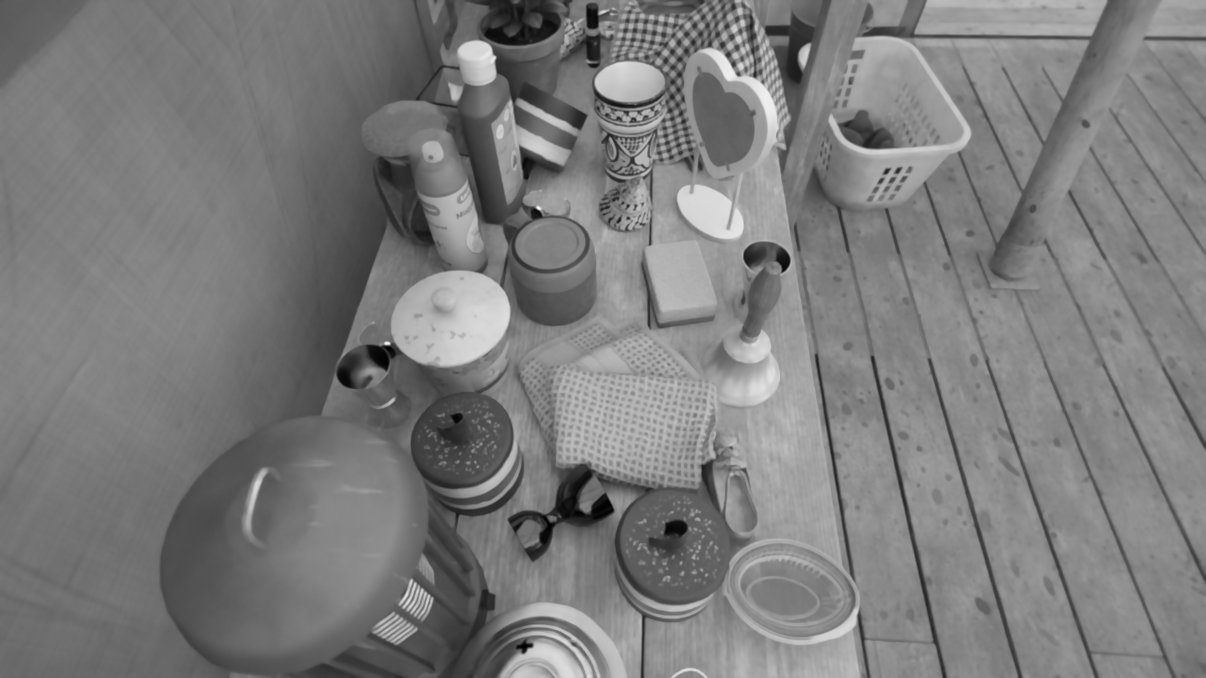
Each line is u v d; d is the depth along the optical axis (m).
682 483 0.530
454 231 0.627
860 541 1.383
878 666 1.243
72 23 0.435
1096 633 1.267
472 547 0.525
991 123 2.199
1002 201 1.976
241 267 0.635
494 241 0.727
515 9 0.778
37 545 0.424
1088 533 1.381
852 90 2.156
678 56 0.787
